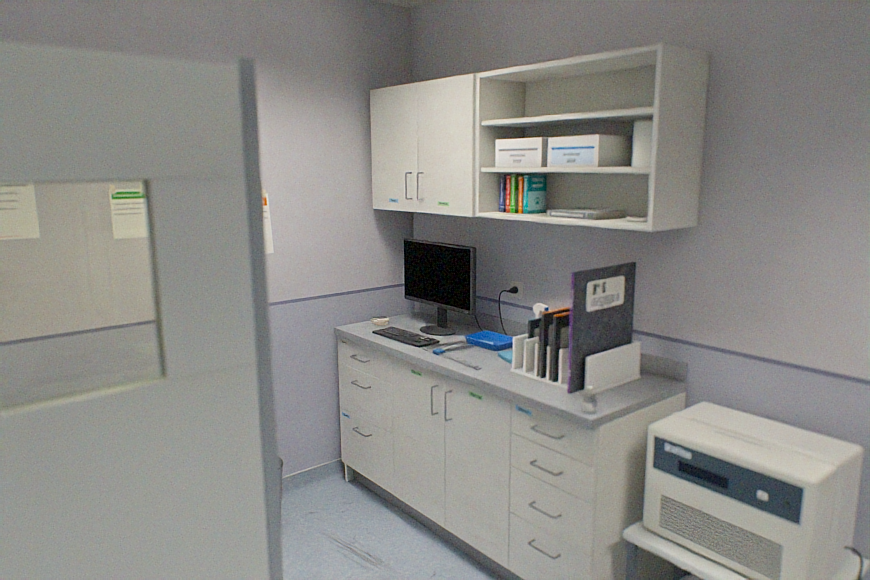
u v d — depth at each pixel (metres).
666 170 2.285
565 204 2.926
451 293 3.266
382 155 3.422
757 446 2.074
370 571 2.875
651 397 2.439
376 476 3.396
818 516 1.894
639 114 2.310
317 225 3.436
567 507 2.385
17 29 2.501
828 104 2.089
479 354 2.987
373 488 3.562
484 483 2.730
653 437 2.243
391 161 3.368
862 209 2.052
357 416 3.471
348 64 3.415
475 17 3.237
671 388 2.525
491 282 3.388
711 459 2.085
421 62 3.597
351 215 3.559
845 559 2.112
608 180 2.736
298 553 3.012
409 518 3.302
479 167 2.910
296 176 3.319
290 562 2.944
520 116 3.026
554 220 2.608
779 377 2.314
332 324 3.583
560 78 2.861
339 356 3.537
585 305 2.406
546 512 2.426
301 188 3.346
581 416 2.253
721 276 2.430
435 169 3.105
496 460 2.653
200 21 2.917
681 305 2.571
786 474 1.910
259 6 3.075
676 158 2.314
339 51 3.371
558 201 2.955
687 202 2.402
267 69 3.143
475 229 3.431
